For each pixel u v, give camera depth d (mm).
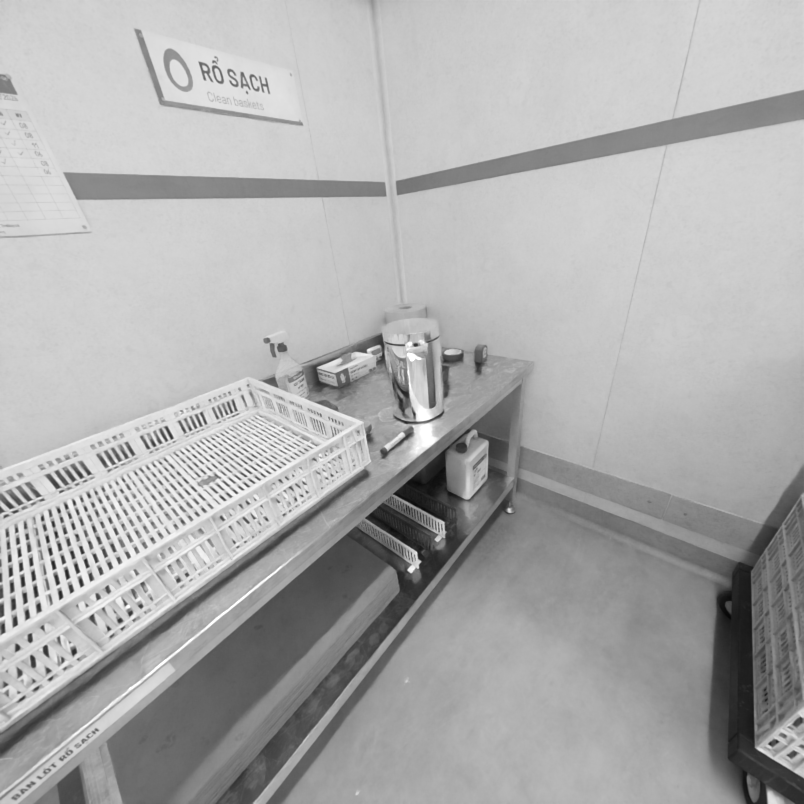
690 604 1259
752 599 1045
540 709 1032
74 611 447
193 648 514
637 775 895
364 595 1052
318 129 1209
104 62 789
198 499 774
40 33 712
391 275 1666
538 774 913
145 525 728
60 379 869
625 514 1477
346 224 1397
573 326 1277
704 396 1109
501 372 1280
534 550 1523
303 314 1352
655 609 1255
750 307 951
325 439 918
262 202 1129
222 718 811
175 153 928
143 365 995
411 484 1634
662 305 1076
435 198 1409
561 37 960
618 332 1189
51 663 442
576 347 1303
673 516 1339
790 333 923
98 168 825
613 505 1496
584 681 1083
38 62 720
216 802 757
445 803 883
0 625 547
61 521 769
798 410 979
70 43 745
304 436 976
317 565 1164
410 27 1194
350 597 1051
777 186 829
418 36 1190
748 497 1153
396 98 1333
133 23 808
